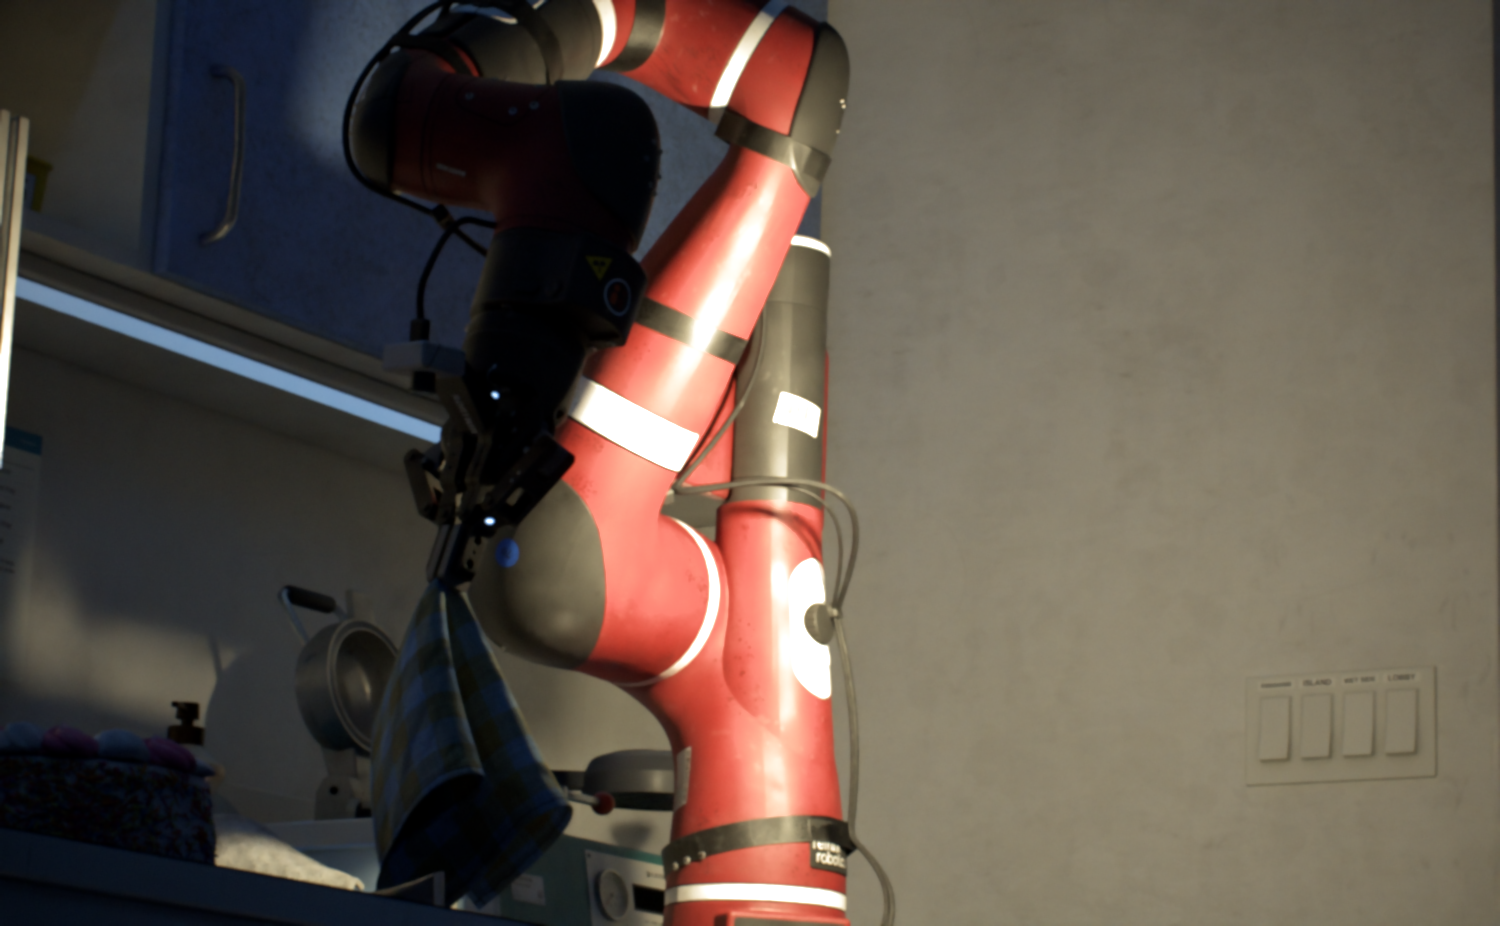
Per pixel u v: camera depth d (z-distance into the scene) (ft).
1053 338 13.735
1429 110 13.175
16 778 6.364
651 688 9.583
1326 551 13.007
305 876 9.798
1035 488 13.637
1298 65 13.472
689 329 9.041
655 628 9.333
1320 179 13.330
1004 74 14.087
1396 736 12.691
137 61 11.159
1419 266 13.064
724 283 9.046
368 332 11.799
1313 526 13.052
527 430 7.578
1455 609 12.723
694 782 9.431
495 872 7.541
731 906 9.261
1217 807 13.004
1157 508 13.371
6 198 8.450
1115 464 13.494
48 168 10.854
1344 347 13.141
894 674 13.764
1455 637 12.702
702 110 9.148
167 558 12.437
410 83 7.977
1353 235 13.217
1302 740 12.859
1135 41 13.833
